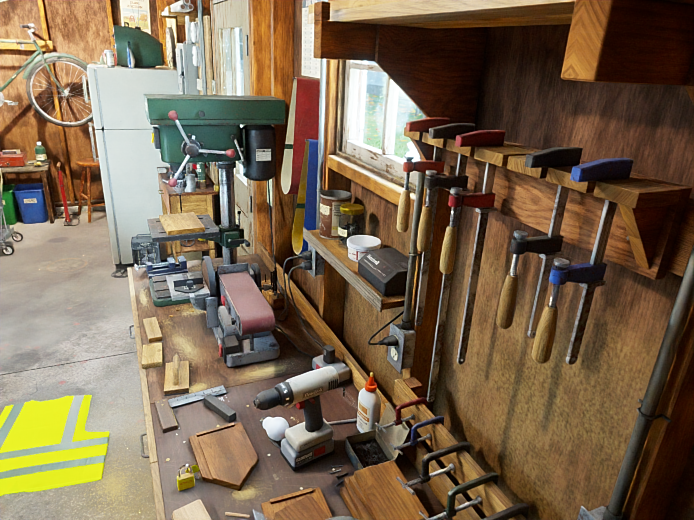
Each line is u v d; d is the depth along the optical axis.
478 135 0.813
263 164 2.025
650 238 0.626
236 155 1.978
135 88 3.921
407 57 0.972
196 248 3.644
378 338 1.659
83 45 5.297
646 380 0.793
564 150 0.686
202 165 3.505
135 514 2.100
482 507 0.981
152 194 4.259
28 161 5.301
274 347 1.692
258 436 1.370
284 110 1.959
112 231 4.235
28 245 4.745
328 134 1.623
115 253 4.310
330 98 1.580
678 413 0.679
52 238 4.941
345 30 0.917
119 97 3.899
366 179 1.407
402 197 0.992
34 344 3.223
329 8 0.891
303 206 1.849
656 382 0.655
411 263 1.192
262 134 1.982
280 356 1.733
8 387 2.817
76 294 3.883
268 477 1.240
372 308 1.675
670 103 0.710
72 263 4.415
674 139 0.711
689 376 0.654
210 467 1.236
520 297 1.030
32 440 2.447
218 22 2.920
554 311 0.676
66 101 5.106
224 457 1.268
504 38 0.988
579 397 0.919
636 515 0.742
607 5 0.389
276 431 1.328
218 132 1.918
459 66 1.025
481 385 1.182
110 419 2.620
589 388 0.896
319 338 1.855
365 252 1.453
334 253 1.526
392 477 1.161
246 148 2.008
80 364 3.050
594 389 0.887
